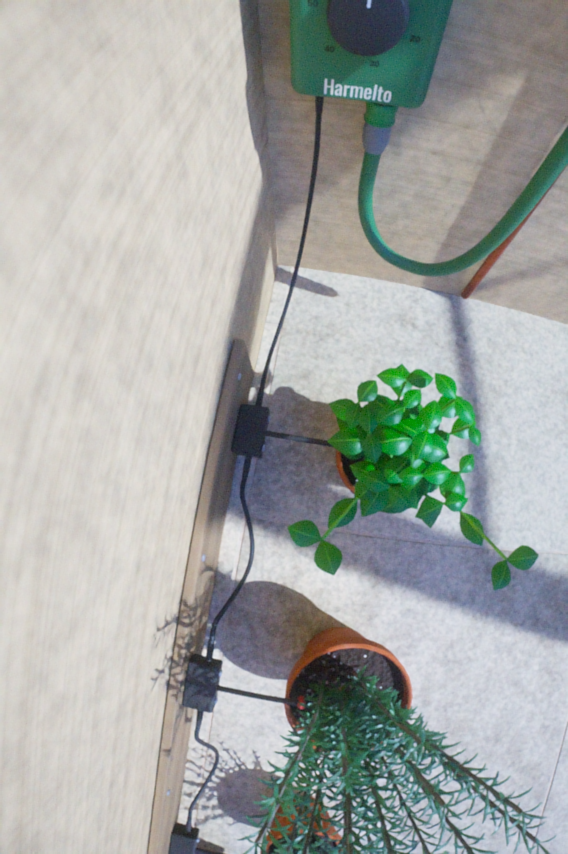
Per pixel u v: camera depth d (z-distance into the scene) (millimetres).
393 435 328
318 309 598
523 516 507
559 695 428
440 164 356
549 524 501
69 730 140
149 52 119
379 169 386
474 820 378
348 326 589
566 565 483
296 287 610
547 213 374
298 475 533
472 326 587
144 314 189
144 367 202
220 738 435
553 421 542
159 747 294
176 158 177
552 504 509
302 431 549
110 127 115
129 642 218
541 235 412
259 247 446
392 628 474
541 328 585
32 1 60
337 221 492
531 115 262
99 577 175
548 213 373
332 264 597
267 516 520
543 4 166
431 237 481
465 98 269
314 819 185
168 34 126
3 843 82
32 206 92
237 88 233
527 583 480
